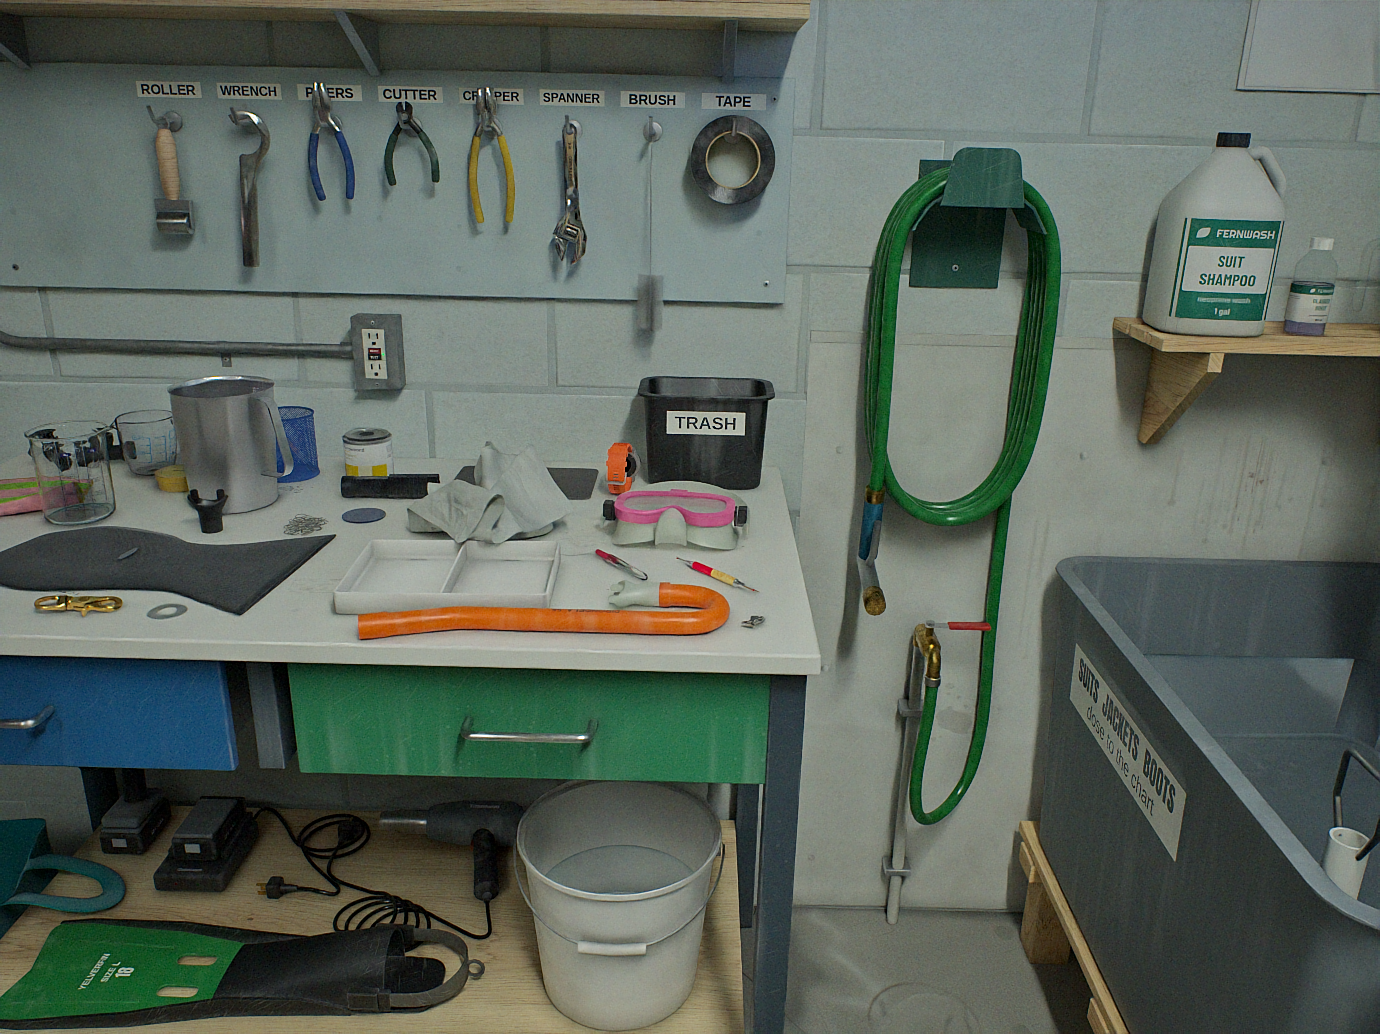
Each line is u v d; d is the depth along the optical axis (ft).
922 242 5.520
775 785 4.074
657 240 5.492
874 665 6.343
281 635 3.835
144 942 5.463
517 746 4.047
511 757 4.063
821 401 5.813
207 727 4.032
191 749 4.065
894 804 6.663
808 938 6.678
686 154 5.351
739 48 5.236
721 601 3.995
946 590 6.178
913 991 6.280
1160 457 5.900
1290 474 5.926
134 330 5.726
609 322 5.690
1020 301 5.634
